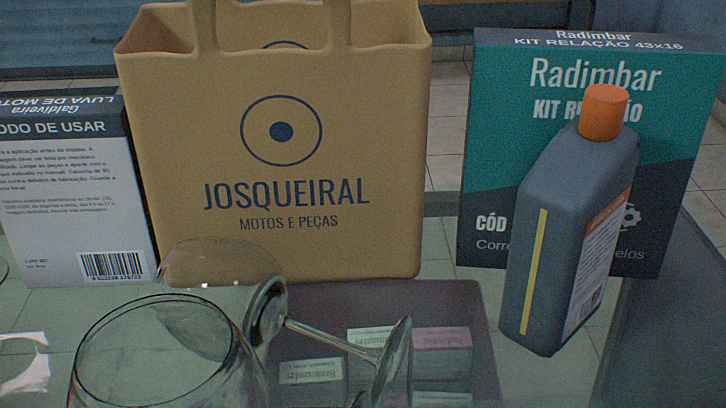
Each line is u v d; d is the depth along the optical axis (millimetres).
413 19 677
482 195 674
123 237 675
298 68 570
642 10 3434
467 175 663
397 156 626
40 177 631
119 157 623
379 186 644
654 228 672
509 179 660
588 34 605
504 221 689
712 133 2865
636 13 3441
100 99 621
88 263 692
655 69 581
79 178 634
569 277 562
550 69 592
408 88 587
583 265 570
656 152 625
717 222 2347
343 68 573
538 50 583
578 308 609
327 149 618
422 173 639
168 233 660
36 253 682
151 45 678
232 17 670
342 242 680
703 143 2797
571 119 616
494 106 618
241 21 673
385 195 650
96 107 608
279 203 648
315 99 588
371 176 637
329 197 647
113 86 3305
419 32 632
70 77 3396
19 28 3262
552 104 610
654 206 658
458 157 2726
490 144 641
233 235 667
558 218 534
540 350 613
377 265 700
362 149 620
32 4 3207
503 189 667
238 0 3251
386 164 631
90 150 618
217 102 585
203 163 619
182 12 663
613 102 528
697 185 2539
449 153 2753
